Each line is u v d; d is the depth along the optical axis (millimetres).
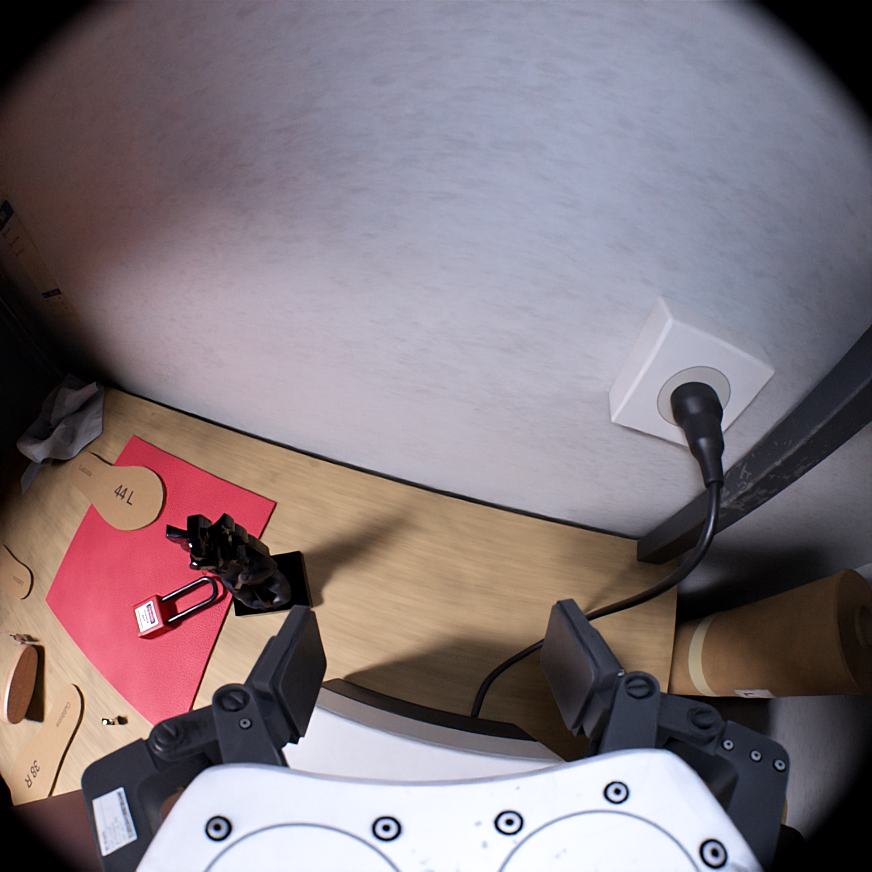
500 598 294
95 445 391
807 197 54
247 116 106
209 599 266
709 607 532
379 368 257
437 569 312
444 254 165
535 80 75
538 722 219
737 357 115
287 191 148
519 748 138
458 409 268
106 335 348
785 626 142
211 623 263
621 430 226
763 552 286
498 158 112
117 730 167
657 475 250
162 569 289
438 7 55
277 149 125
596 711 60
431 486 390
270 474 370
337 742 123
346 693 192
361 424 329
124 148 114
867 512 148
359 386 282
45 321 390
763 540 266
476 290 179
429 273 178
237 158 130
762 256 88
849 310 72
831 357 96
